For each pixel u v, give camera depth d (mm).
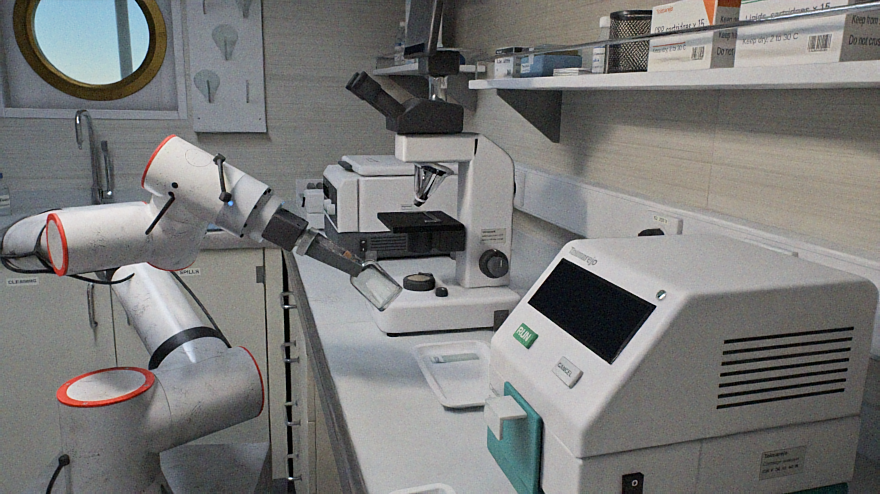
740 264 620
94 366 1809
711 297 531
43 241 863
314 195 1897
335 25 2391
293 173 2454
